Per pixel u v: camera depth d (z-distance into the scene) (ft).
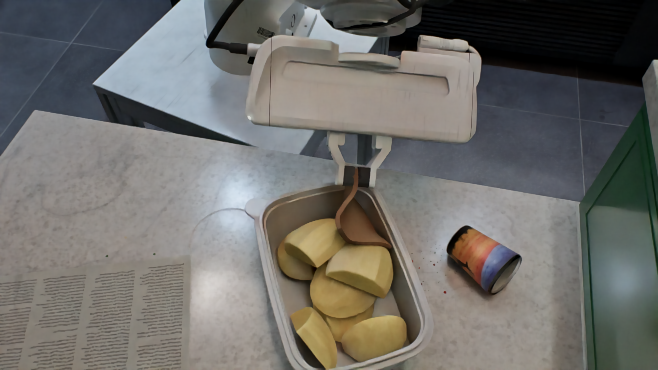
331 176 2.068
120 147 2.156
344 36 3.301
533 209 1.977
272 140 2.821
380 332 1.542
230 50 1.541
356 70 1.542
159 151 2.143
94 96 6.113
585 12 5.557
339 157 1.573
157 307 1.758
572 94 6.097
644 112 1.548
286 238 1.815
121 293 1.787
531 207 1.982
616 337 1.474
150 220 1.956
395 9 1.465
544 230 1.925
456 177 5.430
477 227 1.933
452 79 1.562
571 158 5.564
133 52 3.225
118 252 1.881
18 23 6.872
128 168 2.095
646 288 1.353
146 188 2.039
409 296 1.600
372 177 1.588
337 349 1.677
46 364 1.652
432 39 1.589
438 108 1.563
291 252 1.670
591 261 1.755
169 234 1.922
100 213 1.975
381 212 1.721
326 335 1.540
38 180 2.063
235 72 3.097
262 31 2.940
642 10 5.394
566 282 1.807
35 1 7.136
